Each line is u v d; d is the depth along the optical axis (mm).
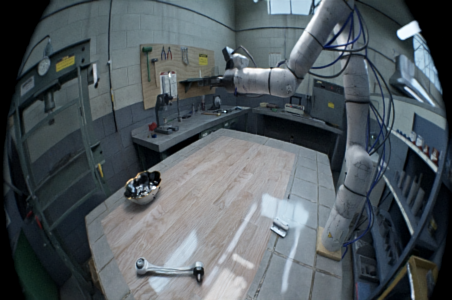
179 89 1953
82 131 597
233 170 939
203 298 360
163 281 389
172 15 1393
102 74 930
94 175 749
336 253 405
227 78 434
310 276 382
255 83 395
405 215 335
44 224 349
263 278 407
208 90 2519
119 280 354
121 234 514
